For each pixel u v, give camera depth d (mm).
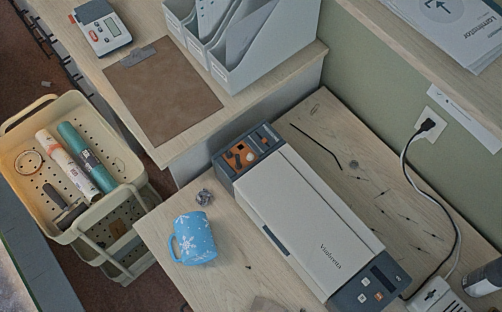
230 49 1372
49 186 1475
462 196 1349
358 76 1413
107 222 1751
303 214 1229
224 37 1309
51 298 1793
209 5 1224
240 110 1357
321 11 1366
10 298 1146
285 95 1486
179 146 1310
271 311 1251
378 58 1280
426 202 1396
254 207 1243
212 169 1453
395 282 1157
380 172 1439
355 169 1445
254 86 1389
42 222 1427
